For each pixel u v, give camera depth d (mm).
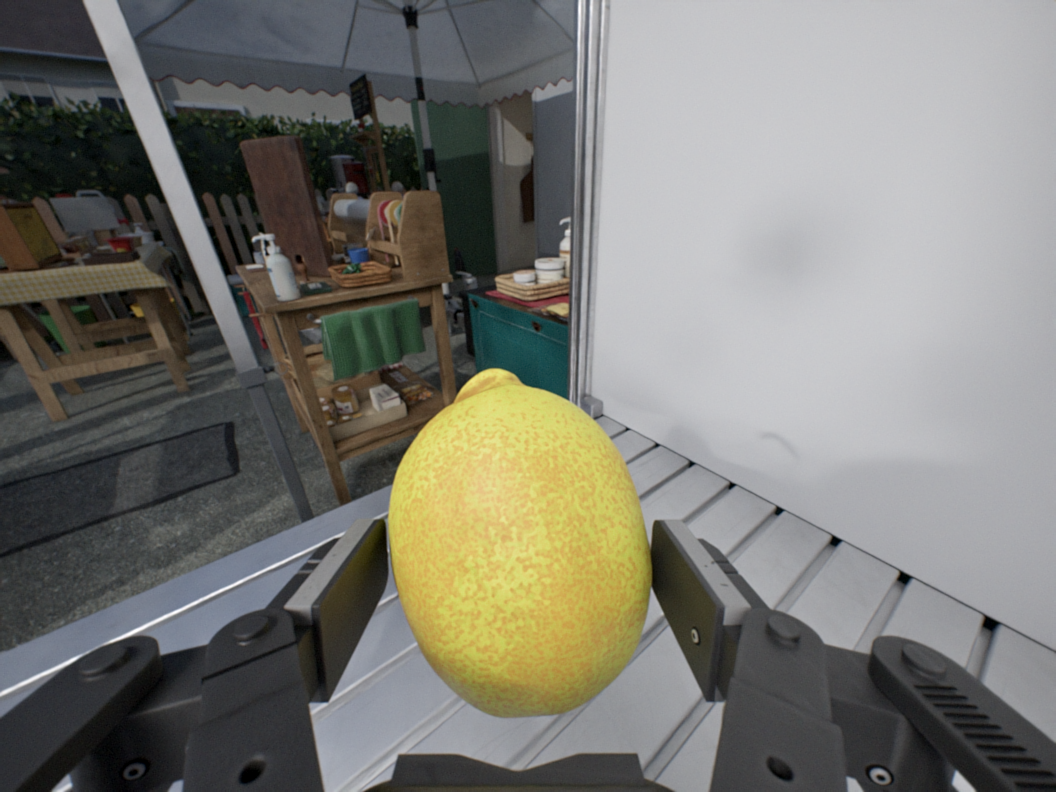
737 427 487
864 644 345
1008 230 278
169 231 3649
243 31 2835
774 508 474
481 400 108
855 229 343
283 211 1298
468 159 4735
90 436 2029
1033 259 274
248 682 59
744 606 77
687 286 483
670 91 430
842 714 63
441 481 94
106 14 581
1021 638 334
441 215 1228
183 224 705
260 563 429
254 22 2796
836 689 64
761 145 378
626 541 96
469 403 109
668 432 576
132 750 60
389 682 320
